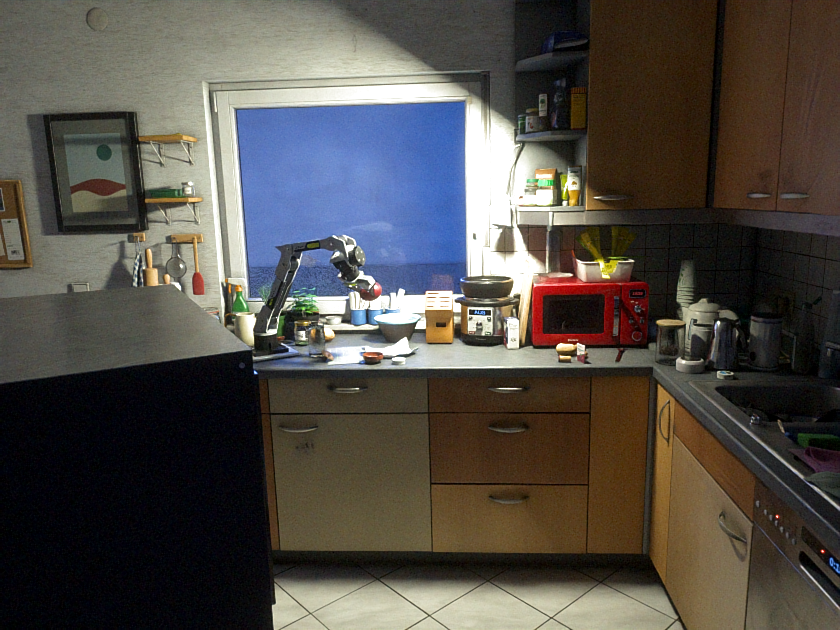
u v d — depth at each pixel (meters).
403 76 2.807
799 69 1.802
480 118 2.801
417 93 2.798
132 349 0.877
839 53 1.609
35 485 0.762
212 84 2.865
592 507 2.443
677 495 2.113
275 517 2.535
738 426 1.701
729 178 2.285
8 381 0.735
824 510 1.252
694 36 2.341
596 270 2.549
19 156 2.911
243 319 2.746
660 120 2.404
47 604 0.789
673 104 2.390
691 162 2.426
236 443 0.870
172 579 0.857
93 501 0.795
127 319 1.102
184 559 0.861
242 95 2.846
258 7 2.724
